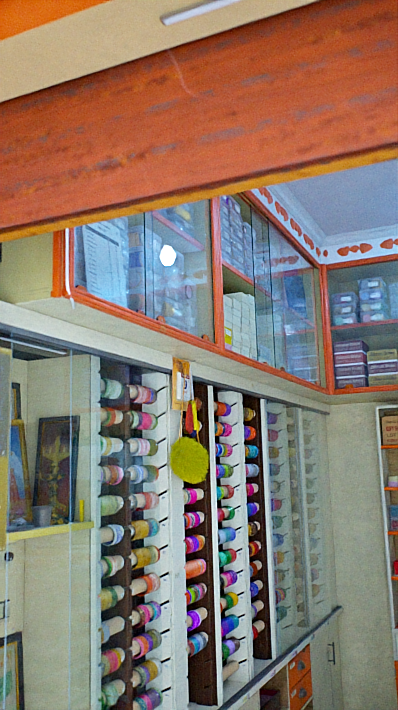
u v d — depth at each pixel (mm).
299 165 1073
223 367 2881
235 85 1127
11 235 1342
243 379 3212
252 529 3325
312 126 1056
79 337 1971
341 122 1036
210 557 2828
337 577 4603
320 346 4184
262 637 3372
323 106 1053
